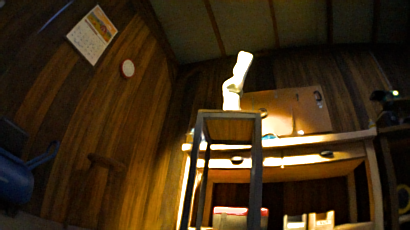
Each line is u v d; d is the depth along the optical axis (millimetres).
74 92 1273
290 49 2386
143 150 2071
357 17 1812
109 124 1631
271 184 1622
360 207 1103
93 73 1470
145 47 2241
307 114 1829
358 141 1007
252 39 2569
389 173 766
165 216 1795
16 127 628
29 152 862
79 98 1321
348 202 1174
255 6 2187
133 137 1934
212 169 1343
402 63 1565
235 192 1707
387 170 783
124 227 1572
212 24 2377
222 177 1524
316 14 2027
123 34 1853
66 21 1144
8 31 666
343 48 2057
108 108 1636
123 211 1615
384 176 804
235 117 843
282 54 2417
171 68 2769
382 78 1634
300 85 2074
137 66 2083
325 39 2246
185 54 2988
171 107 2639
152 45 2391
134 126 1968
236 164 1285
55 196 986
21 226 483
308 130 1734
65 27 1144
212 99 2450
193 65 2913
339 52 2102
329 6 1774
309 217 1109
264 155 1245
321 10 1955
